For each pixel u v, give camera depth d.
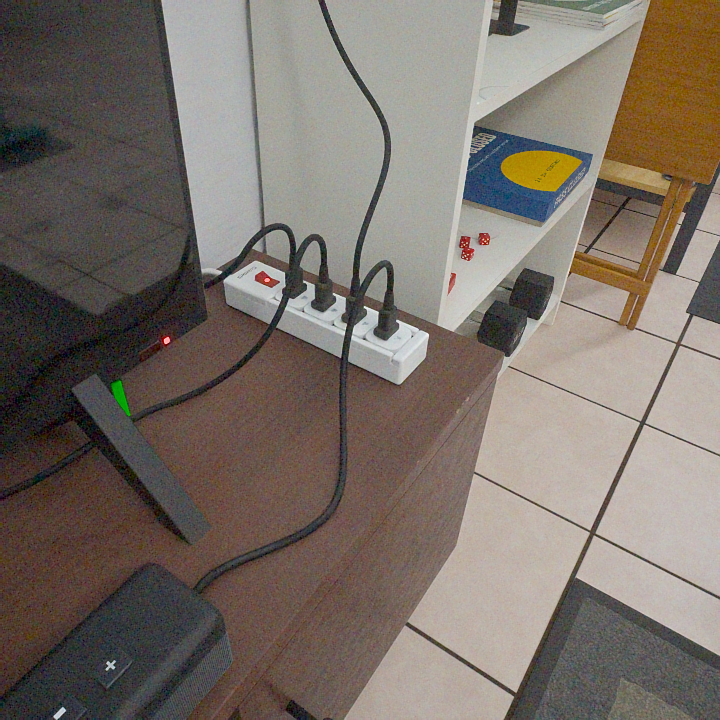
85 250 0.395
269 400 0.576
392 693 0.838
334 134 0.726
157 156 0.413
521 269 1.453
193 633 0.349
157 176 0.420
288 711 0.485
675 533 1.052
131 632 0.348
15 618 0.410
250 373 0.604
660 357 1.415
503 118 1.290
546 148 1.222
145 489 0.447
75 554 0.448
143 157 0.404
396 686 0.845
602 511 1.082
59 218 0.371
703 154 1.157
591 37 0.876
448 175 0.669
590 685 0.849
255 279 0.667
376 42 0.636
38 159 0.346
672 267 1.685
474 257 0.986
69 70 0.341
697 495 1.115
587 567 0.996
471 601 0.944
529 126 1.268
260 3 0.690
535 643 0.898
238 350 0.630
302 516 0.480
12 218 0.346
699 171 1.179
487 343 1.246
